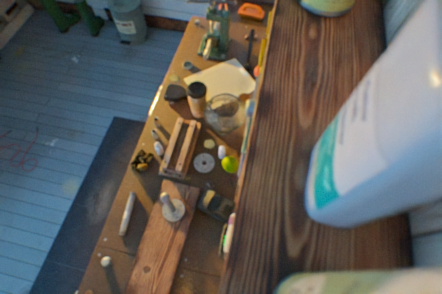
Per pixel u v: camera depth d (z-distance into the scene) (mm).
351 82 343
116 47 2487
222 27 1132
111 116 2120
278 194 270
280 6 414
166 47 2497
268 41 376
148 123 1067
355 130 176
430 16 124
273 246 246
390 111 137
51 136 2024
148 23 2592
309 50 369
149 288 776
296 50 368
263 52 724
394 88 139
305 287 165
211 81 1174
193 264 827
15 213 1744
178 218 869
